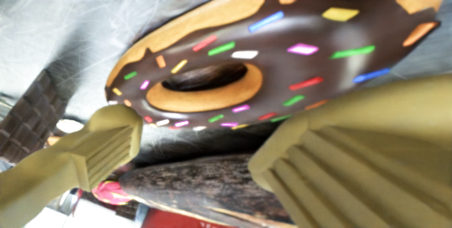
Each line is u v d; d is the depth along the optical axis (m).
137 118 0.052
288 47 0.055
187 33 0.065
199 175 0.159
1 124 0.119
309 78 0.058
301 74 0.058
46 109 0.160
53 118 0.174
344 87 0.057
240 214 0.138
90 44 0.106
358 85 0.056
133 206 0.439
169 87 0.115
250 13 0.054
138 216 0.534
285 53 0.056
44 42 0.116
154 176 0.214
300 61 0.056
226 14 0.057
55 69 0.137
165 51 0.070
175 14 0.077
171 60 0.071
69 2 0.088
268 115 0.077
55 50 0.119
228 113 0.088
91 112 0.177
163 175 0.202
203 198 0.155
